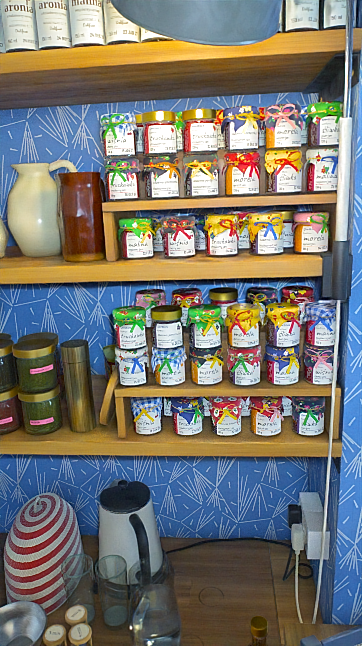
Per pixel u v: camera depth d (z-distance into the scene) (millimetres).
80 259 831
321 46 686
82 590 1150
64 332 1188
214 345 841
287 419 939
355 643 581
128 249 829
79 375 893
